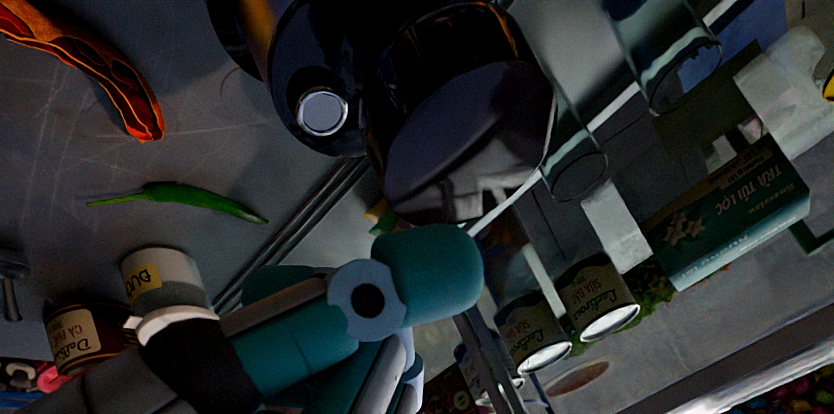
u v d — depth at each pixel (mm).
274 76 353
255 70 418
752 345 422
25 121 517
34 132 527
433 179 356
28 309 712
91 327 704
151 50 499
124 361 117
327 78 365
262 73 364
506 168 376
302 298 126
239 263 764
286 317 125
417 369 182
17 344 761
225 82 542
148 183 607
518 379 721
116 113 534
